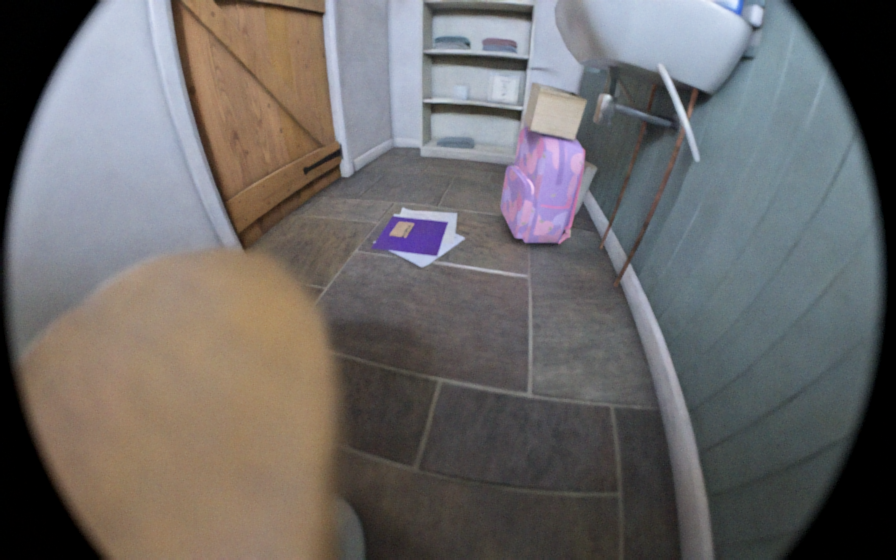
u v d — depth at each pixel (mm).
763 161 276
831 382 132
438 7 1285
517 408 532
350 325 693
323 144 1260
